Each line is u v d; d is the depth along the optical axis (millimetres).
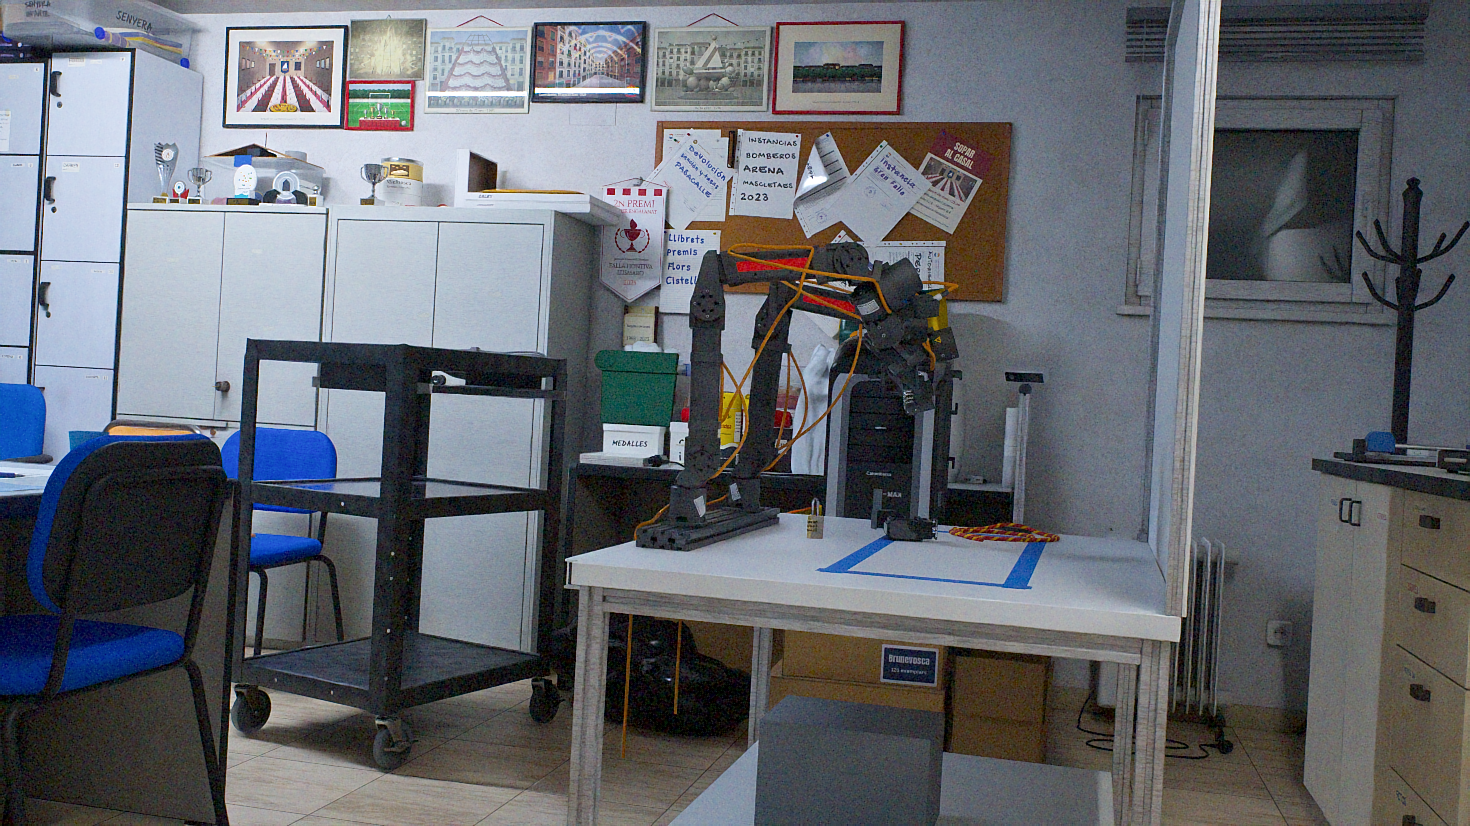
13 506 2211
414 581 4107
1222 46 4266
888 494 3528
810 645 3486
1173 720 4350
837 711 2394
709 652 4307
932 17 4568
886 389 2475
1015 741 3341
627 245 4774
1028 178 4487
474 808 3045
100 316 4848
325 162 5103
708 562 1999
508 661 3760
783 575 1895
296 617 4642
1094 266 4433
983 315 4516
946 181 4534
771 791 2297
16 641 2325
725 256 2227
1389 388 4218
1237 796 3496
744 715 3892
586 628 1923
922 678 3433
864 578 1912
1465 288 4170
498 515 4470
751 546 2255
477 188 4805
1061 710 4415
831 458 3571
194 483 2381
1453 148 4183
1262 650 4297
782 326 2571
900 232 4570
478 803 3083
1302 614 4271
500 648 3914
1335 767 3033
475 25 4964
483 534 4482
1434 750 2285
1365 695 2791
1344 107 4300
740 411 4307
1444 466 2602
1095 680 4334
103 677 2244
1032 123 4486
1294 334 4286
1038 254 4476
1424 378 4195
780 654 4072
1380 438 3094
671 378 4494
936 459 3499
